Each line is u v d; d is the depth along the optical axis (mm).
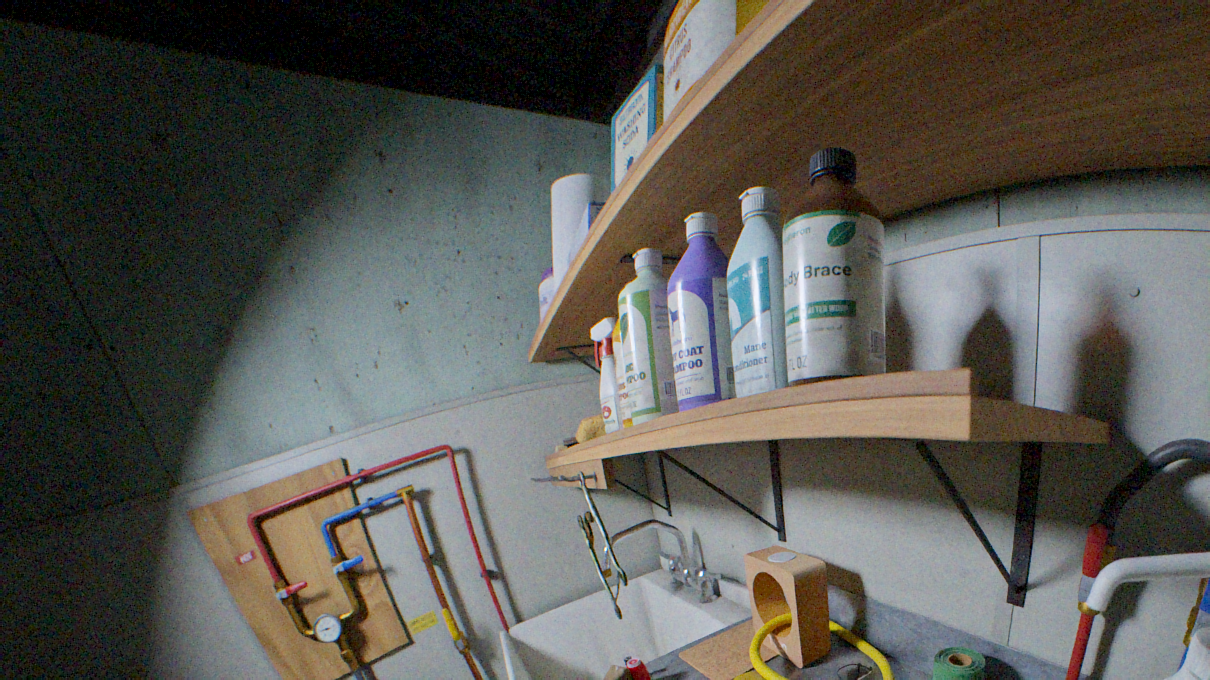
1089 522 428
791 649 702
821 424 228
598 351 523
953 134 207
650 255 330
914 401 185
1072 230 280
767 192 228
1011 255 332
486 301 574
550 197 535
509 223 504
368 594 593
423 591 724
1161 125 144
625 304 343
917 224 372
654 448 385
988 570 542
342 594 534
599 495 1051
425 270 421
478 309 569
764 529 834
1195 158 167
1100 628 471
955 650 562
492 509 818
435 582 720
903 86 149
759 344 290
